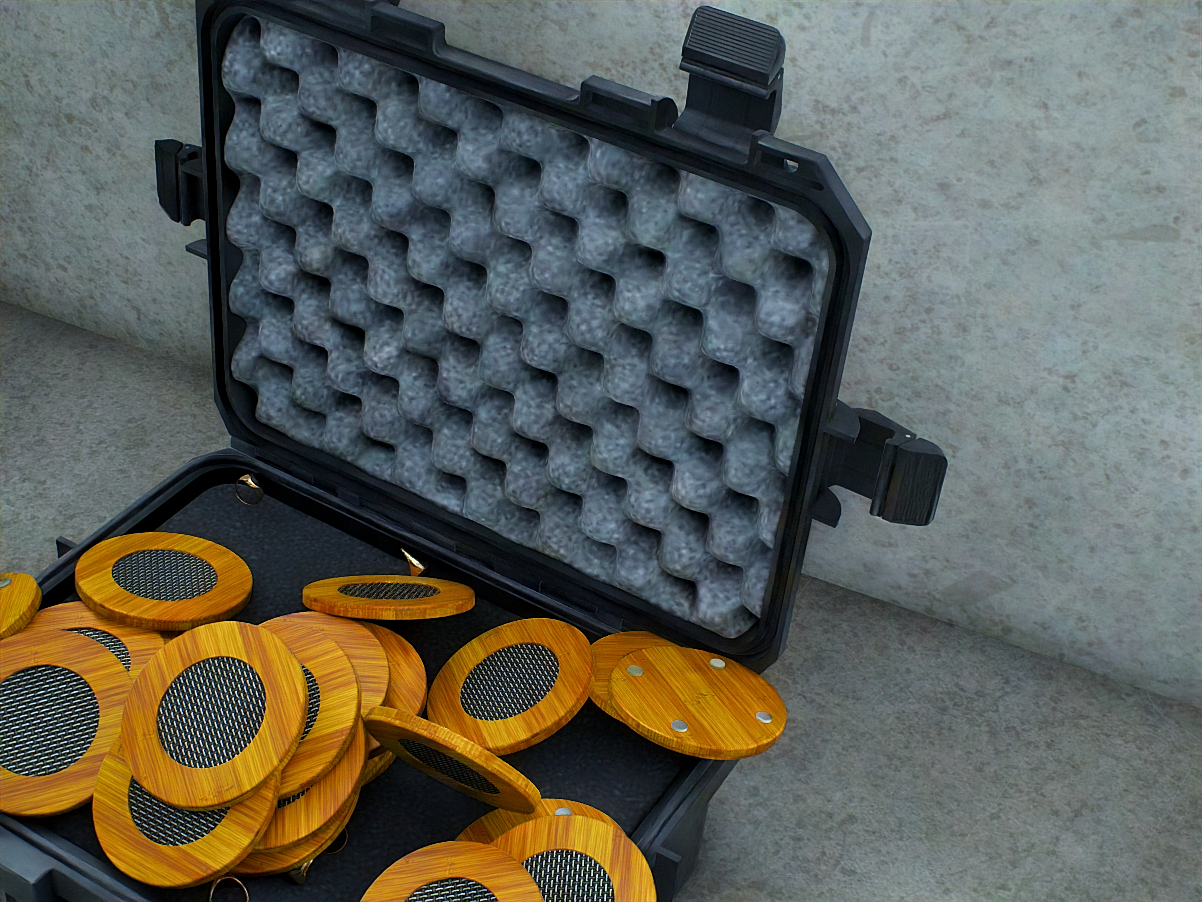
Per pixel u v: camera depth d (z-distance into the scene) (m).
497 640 1.036
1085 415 1.146
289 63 0.990
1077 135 1.043
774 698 1.000
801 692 1.222
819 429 0.915
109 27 1.293
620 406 1.011
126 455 1.362
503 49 1.168
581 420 1.005
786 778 1.160
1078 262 1.088
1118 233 1.067
